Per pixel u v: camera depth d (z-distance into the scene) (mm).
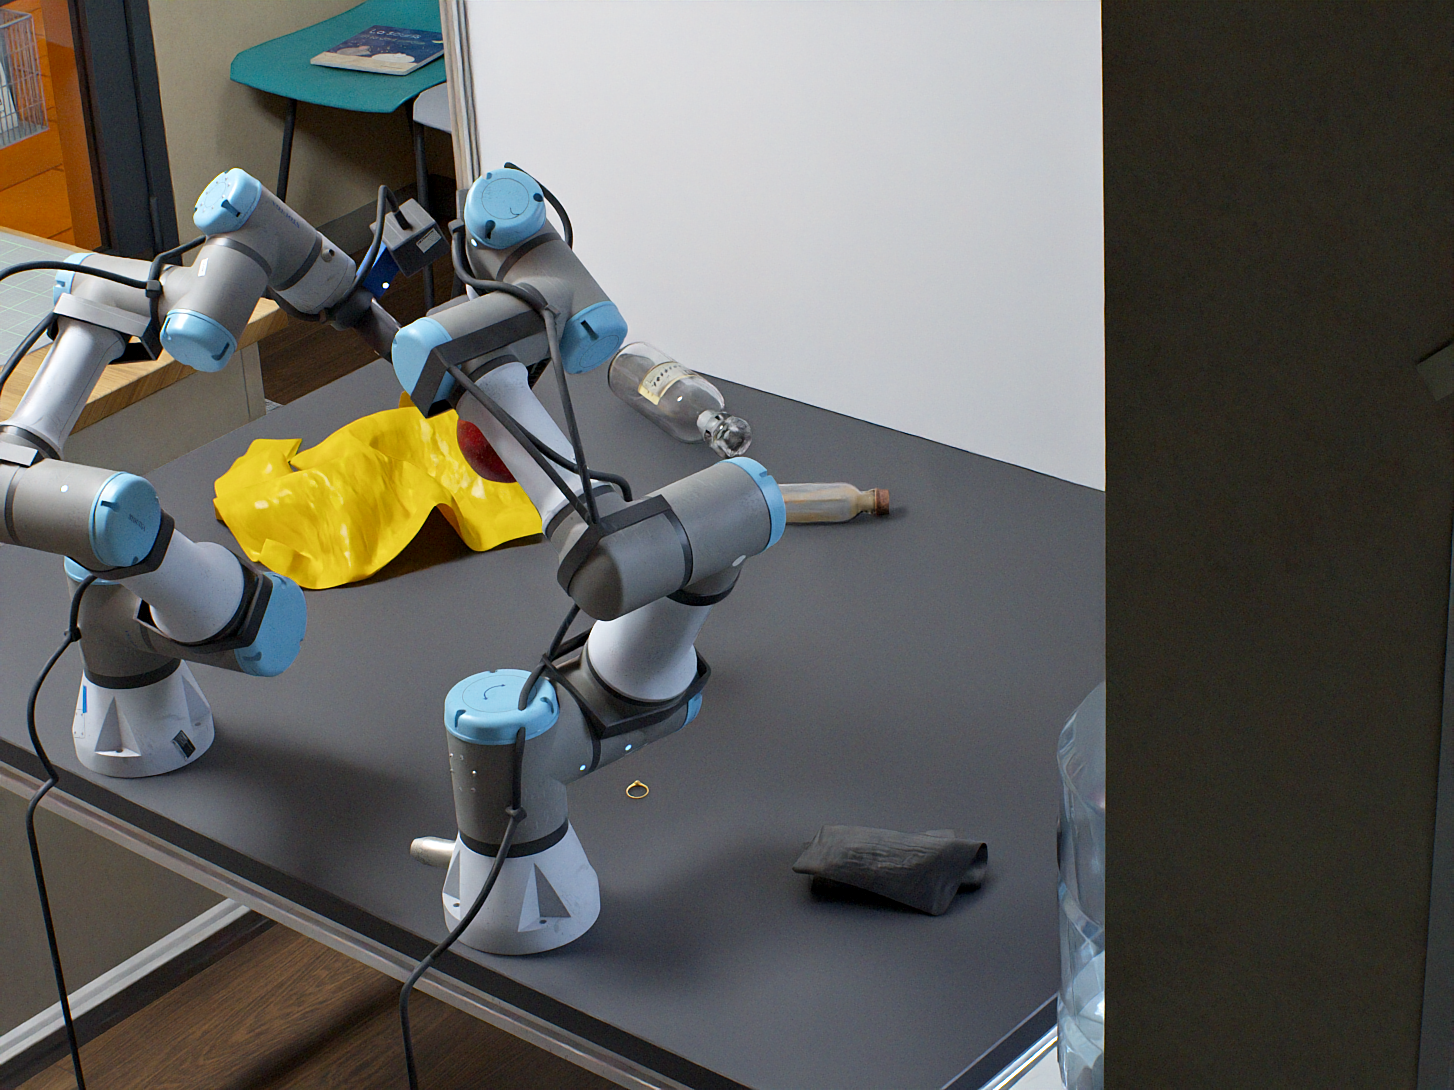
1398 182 1119
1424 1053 1268
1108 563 1273
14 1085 3430
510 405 2419
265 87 5550
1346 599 1207
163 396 3769
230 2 5613
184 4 5525
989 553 3155
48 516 2558
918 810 2744
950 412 3355
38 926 3811
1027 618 3034
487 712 2519
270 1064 3758
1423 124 1103
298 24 5762
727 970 2548
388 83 5474
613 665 2559
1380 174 1122
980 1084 2436
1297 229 1154
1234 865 1294
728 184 3433
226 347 2655
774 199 3398
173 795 2831
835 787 2785
